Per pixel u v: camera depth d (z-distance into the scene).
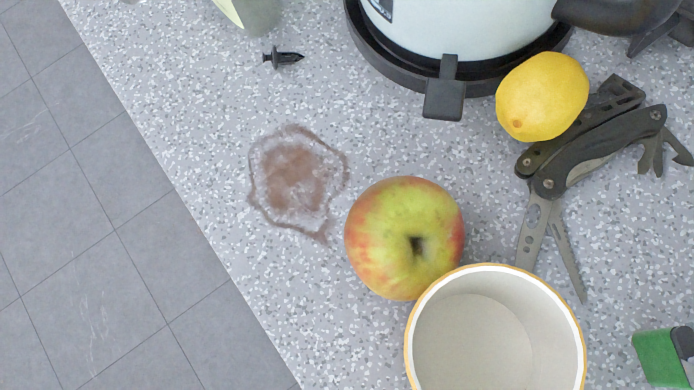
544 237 0.339
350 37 0.405
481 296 0.326
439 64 0.357
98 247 1.369
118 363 1.266
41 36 1.618
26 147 1.496
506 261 0.337
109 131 1.476
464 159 0.362
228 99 0.401
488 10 0.305
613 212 0.338
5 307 1.349
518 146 0.360
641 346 0.301
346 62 0.398
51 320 1.322
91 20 0.443
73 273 1.355
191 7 0.433
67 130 1.496
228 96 0.402
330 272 0.349
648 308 0.317
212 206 0.375
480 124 0.369
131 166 1.432
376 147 0.373
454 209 0.296
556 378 0.254
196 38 0.423
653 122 0.336
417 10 0.318
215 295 1.289
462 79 0.359
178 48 0.422
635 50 0.355
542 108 0.307
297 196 0.368
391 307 0.337
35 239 1.400
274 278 0.353
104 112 1.499
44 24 1.632
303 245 0.357
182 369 1.242
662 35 0.355
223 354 1.241
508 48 0.342
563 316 0.237
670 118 0.353
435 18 0.317
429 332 0.323
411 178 0.303
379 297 0.340
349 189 0.366
